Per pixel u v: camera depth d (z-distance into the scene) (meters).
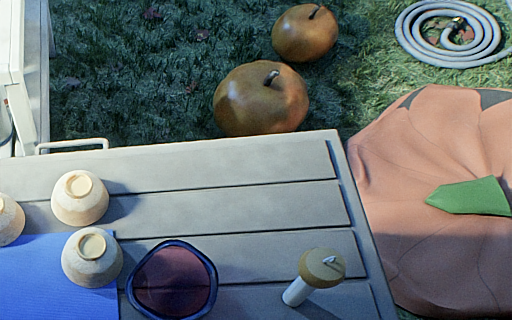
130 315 0.927
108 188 1.053
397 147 1.545
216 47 1.903
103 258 0.916
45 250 1.007
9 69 0.990
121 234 1.002
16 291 0.977
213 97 1.677
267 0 1.945
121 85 1.892
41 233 1.030
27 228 1.040
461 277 1.356
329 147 1.025
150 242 0.993
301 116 1.561
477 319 1.352
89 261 0.915
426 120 1.568
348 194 0.974
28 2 1.724
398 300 1.388
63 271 0.981
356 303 0.876
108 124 1.822
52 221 1.038
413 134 1.572
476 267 1.361
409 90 1.694
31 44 1.634
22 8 1.075
